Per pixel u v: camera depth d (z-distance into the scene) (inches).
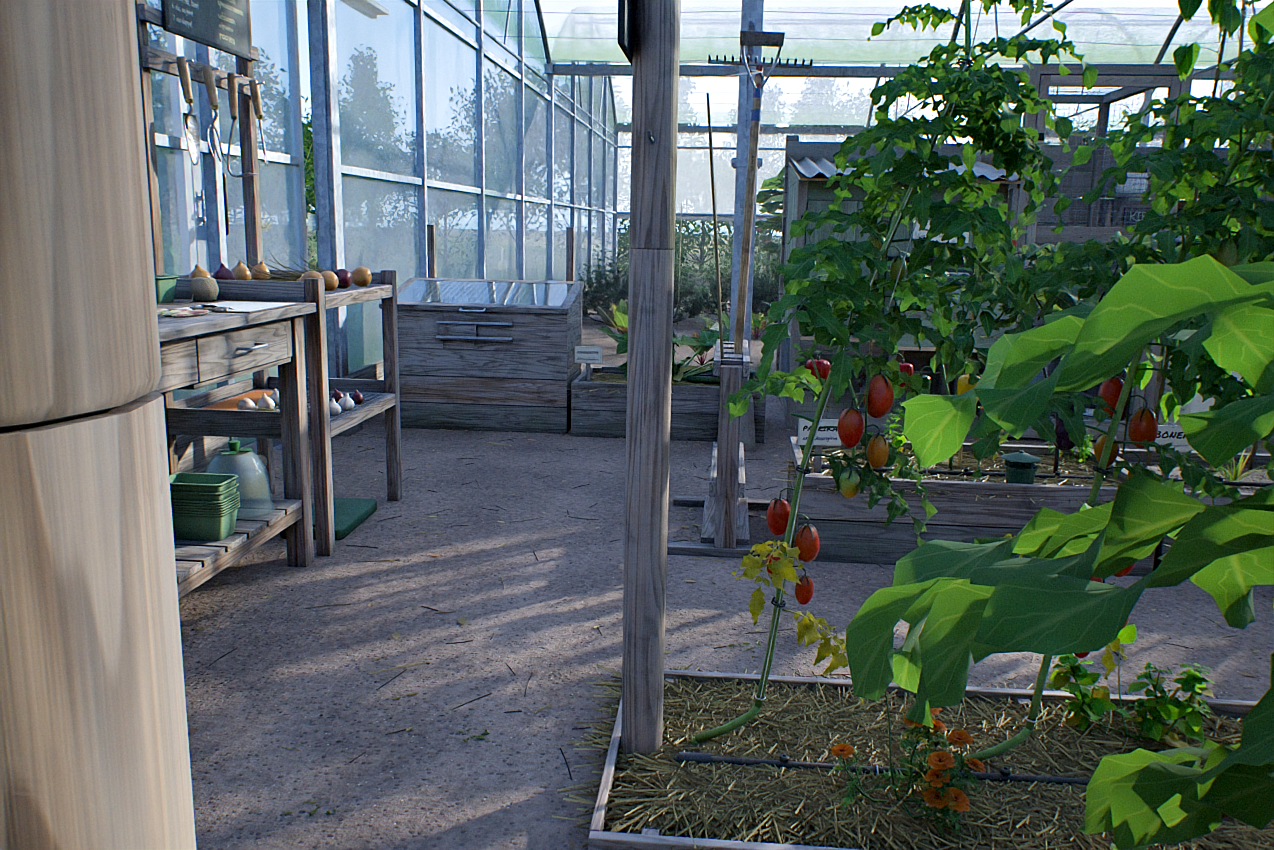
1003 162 63.72
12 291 5.90
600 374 218.25
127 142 6.77
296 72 184.33
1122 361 11.12
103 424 6.57
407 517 142.39
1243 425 9.27
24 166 5.88
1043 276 63.15
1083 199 61.44
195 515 101.71
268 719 83.71
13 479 6.05
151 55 115.83
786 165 242.59
